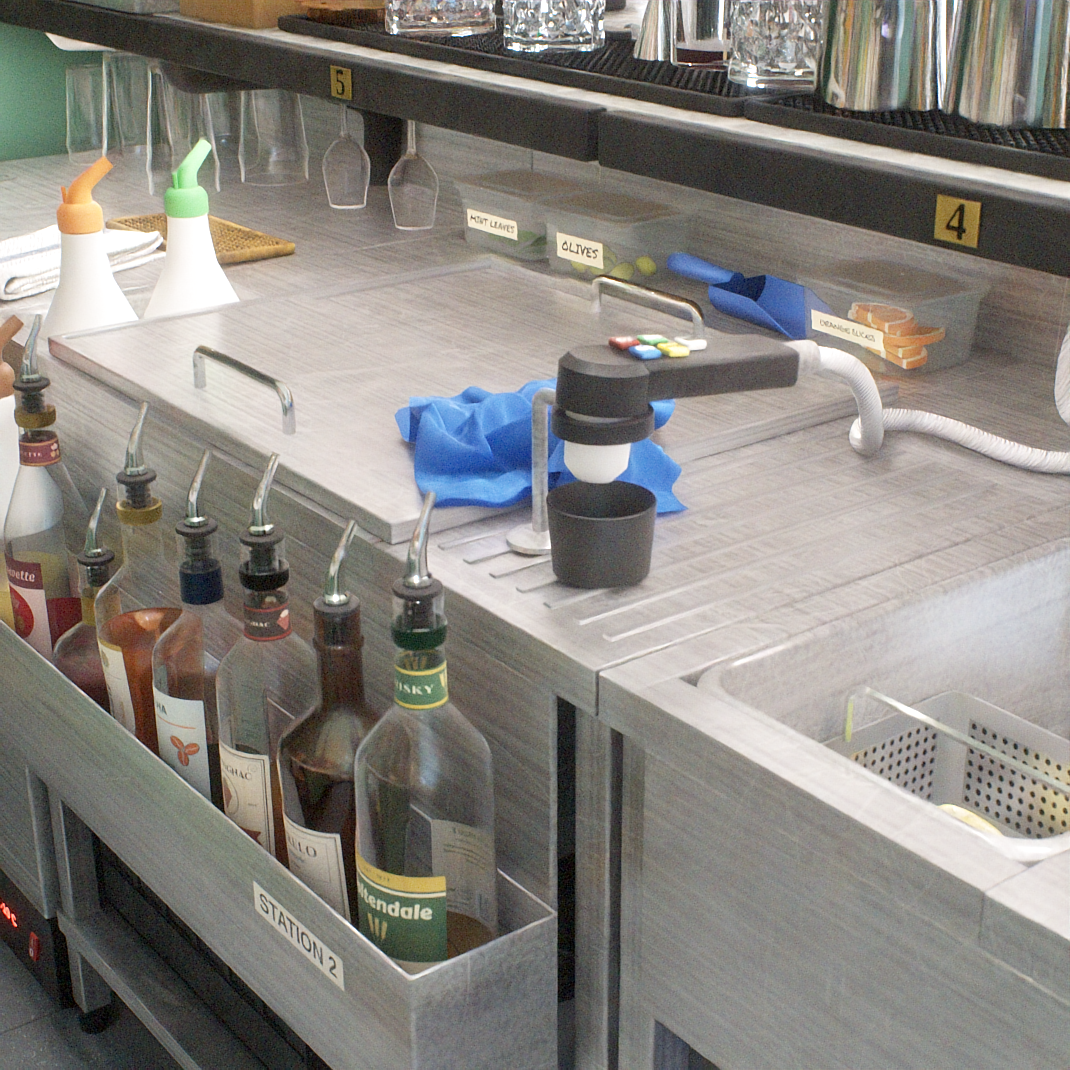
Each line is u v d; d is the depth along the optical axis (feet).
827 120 3.653
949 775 3.749
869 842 2.792
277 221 6.678
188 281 5.512
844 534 3.851
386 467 4.142
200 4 5.543
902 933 2.780
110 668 4.399
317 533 4.020
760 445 4.388
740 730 3.067
